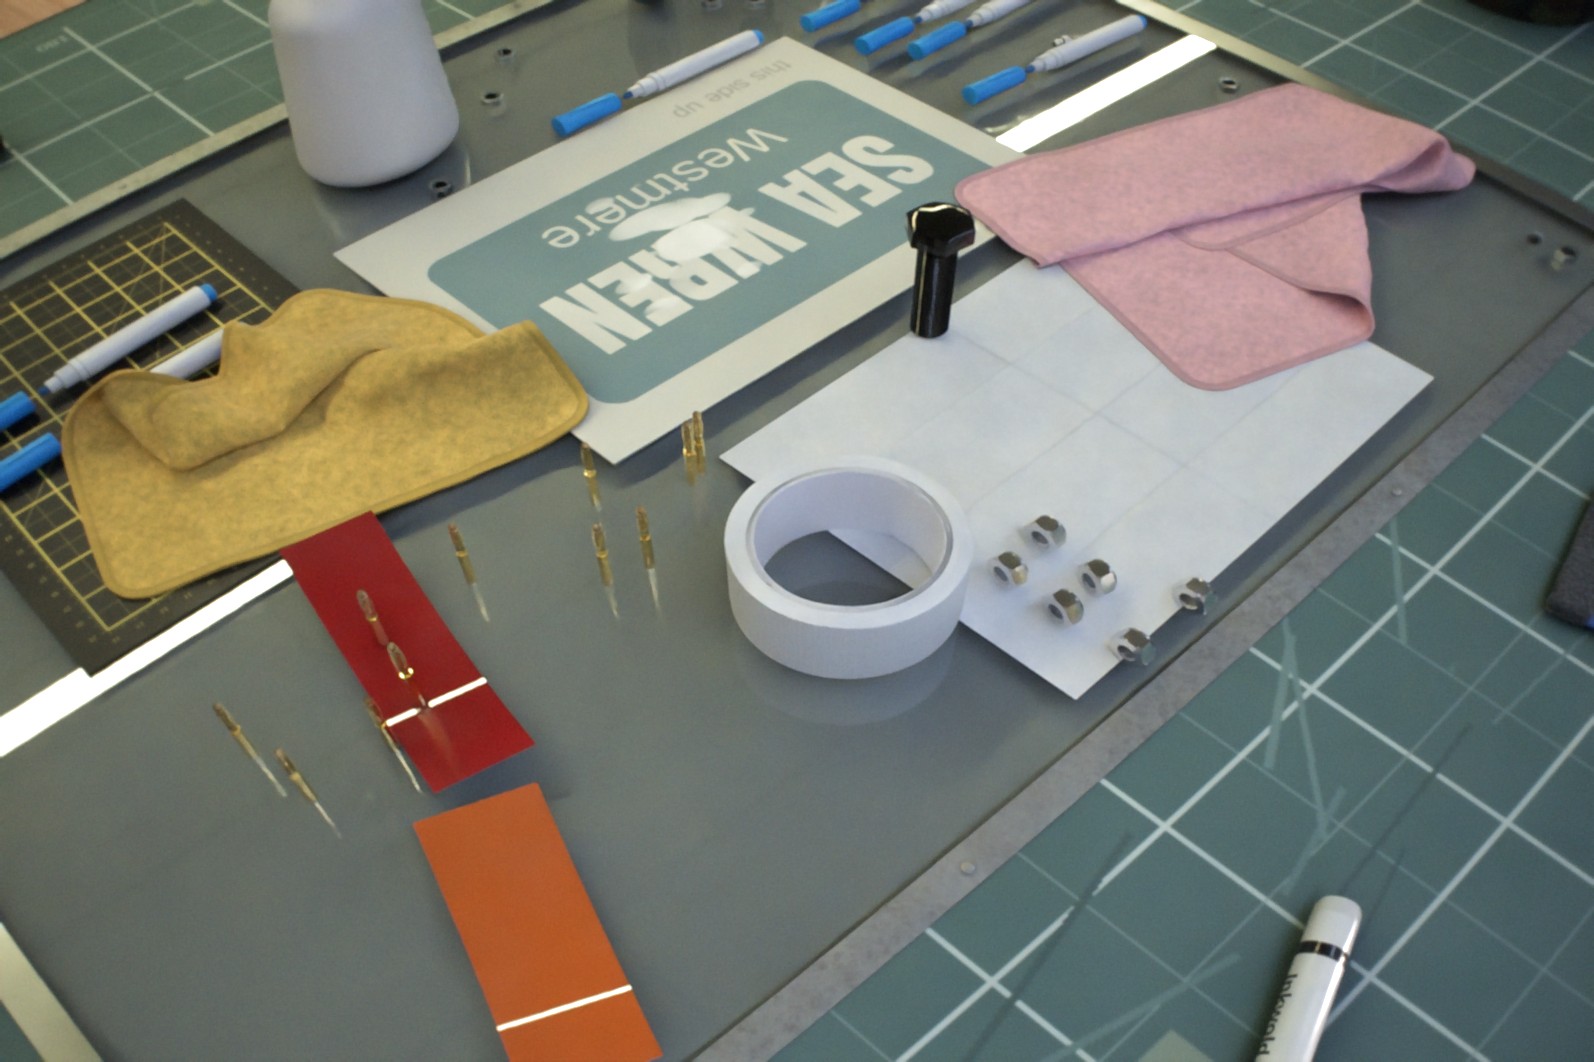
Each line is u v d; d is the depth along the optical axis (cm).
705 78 87.9
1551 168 83.5
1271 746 58.4
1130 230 77.9
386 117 77.3
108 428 68.8
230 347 70.2
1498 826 55.9
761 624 59.3
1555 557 64.5
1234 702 59.8
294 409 68.4
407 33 74.7
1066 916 53.9
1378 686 60.2
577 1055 49.4
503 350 68.0
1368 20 93.9
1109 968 52.6
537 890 54.4
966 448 68.6
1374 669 60.7
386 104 76.7
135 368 72.4
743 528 60.0
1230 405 70.4
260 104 87.8
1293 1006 49.8
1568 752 58.0
